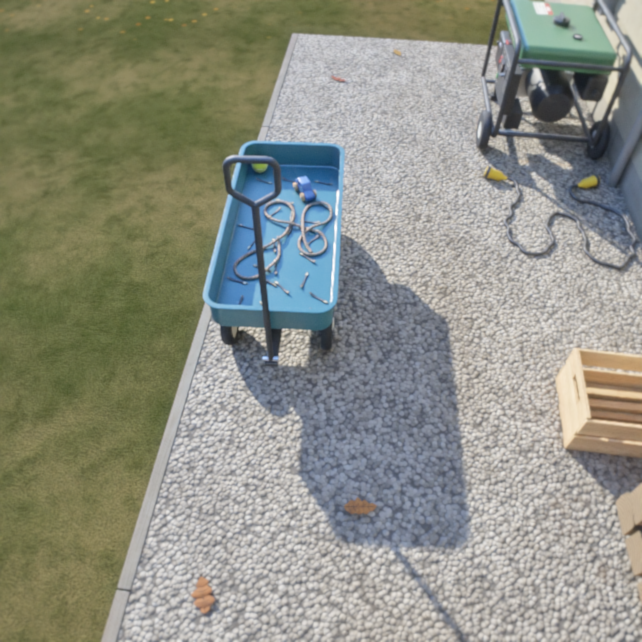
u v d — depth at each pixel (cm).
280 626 146.5
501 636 144.8
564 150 285.5
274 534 162.2
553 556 157.9
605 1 281.1
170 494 169.6
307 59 346.4
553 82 261.2
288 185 223.2
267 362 182.7
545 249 236.5
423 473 174.3
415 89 323.3
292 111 307.2
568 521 164.3
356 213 252.5
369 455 178.1
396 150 283.8
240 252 198.9
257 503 168.0
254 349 204.4
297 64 342.1
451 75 334.5
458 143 288.3
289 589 152.5
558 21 252.8
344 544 160.4
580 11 266.2
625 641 143.4
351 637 144.9
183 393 192.0
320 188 222.1
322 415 187.3
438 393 192.8
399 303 218.6
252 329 210.3
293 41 361.7
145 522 163.6
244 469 175.0
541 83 265.3
